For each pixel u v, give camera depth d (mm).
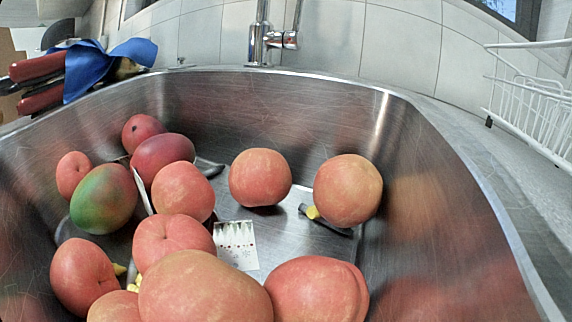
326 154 299
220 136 349
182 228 145
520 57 158
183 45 419
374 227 209
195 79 321
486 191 51
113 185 168
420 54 279
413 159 152
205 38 395
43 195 119
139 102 324
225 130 340
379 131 253
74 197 129
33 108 118
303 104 282
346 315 97
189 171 210
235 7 341
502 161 82
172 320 55
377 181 205
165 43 431
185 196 195
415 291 75
